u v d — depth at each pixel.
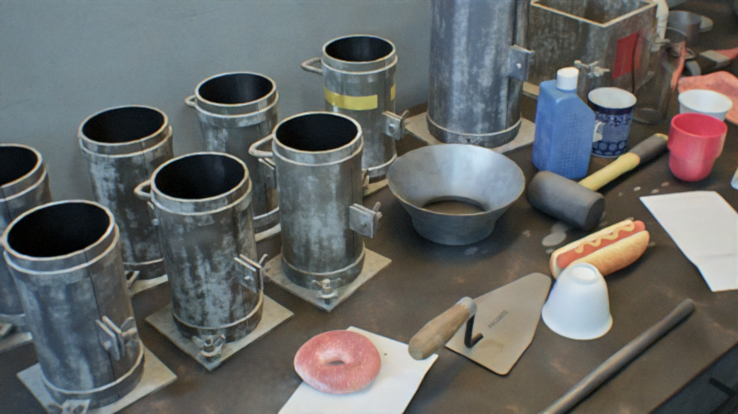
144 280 1.102
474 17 1.267
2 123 1.065
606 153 1.364
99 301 0.852
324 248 1.047
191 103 1.170
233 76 1.168
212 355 0.955
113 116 1.081
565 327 1.009
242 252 0.952
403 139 1.430
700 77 1.575
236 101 1.189
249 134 1.106
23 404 0.926
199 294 0.956
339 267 1.069
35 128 1.096
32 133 1.096
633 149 1.339
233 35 1.231
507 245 1.169
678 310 1.025
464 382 0.948
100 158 1.005
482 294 1.079
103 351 0.881
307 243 1.045
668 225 1.196
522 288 1.084
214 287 0.952
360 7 1.363
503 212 1.154
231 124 1.091
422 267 1.128
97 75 1.120
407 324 1.032
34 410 0.918
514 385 0.943
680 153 1.269
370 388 0.929
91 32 1.091
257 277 0.941
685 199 1.247
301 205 1.016
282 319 1.034
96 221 0.899
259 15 1.245
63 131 1.122
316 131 1.074
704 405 1.114
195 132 1.258
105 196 1.040
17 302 0.993
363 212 1.021
